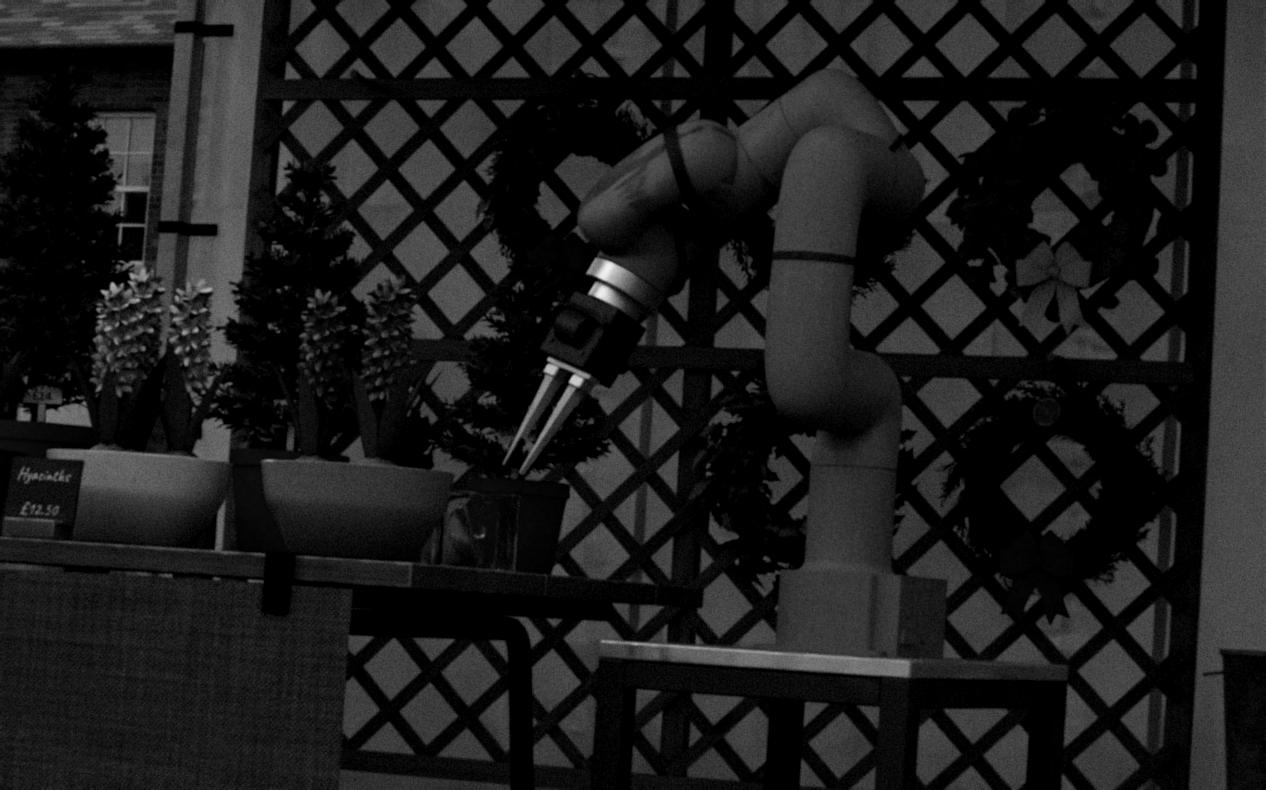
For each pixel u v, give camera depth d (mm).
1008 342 5311
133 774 2555
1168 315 5079
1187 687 5021
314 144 5804
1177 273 5210
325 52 5818
